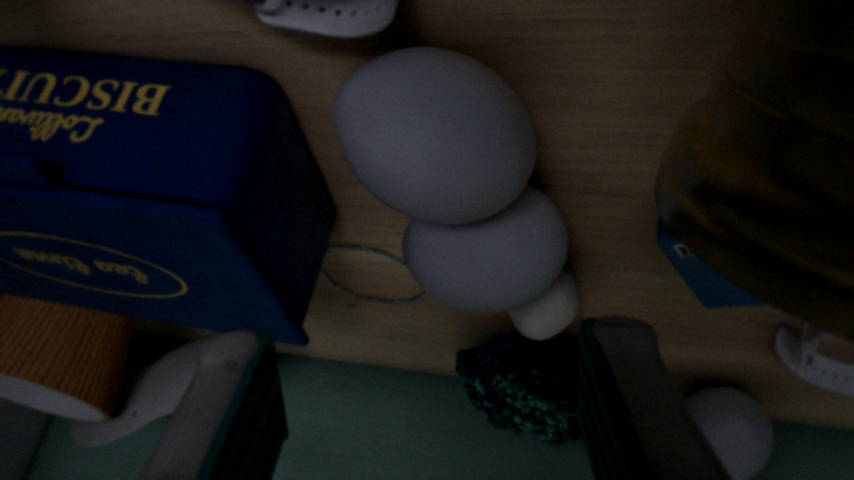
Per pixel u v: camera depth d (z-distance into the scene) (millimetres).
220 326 417
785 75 161
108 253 359
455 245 341
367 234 460
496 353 527
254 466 137
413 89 271
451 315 540
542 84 310
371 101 275
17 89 351
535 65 301
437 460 631
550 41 288
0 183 324
